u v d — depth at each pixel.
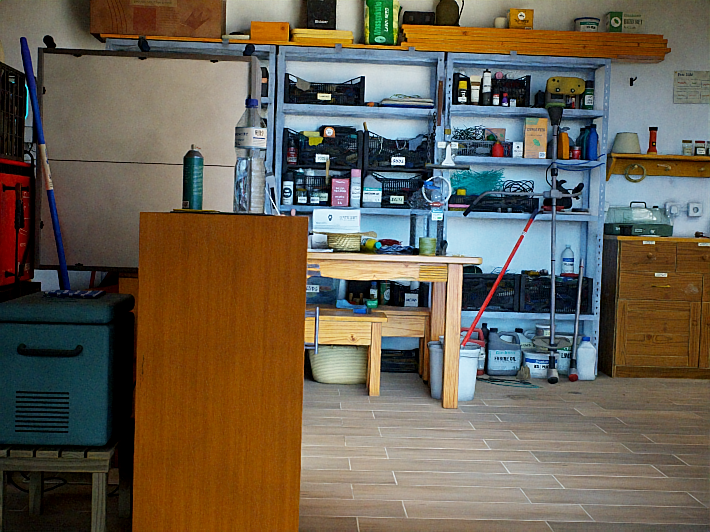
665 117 6.749
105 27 6.171
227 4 6.594
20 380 2.750
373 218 6.701
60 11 6.552
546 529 3.198
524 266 6.758
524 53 6.284
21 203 3.385
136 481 2.726
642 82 6.731
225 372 2.721
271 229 2.708
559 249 6.762
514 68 6.667
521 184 6.731
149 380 2.714
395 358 6.289
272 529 2.747
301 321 2.723
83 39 6.567
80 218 3.718
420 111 6.283
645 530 3.224
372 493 3.542
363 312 5.589
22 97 3.567
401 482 3.703
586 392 5.800
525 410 5.187
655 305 6.347
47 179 3.616
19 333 2.743
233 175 3.733
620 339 6.348
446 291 5.160
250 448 2.734
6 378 2.748
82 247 3.723
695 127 6.760
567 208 6.585
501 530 3.171
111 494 3.330
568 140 6.362
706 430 4.838
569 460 4.133
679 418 5.119
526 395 5.633
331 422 4.726
